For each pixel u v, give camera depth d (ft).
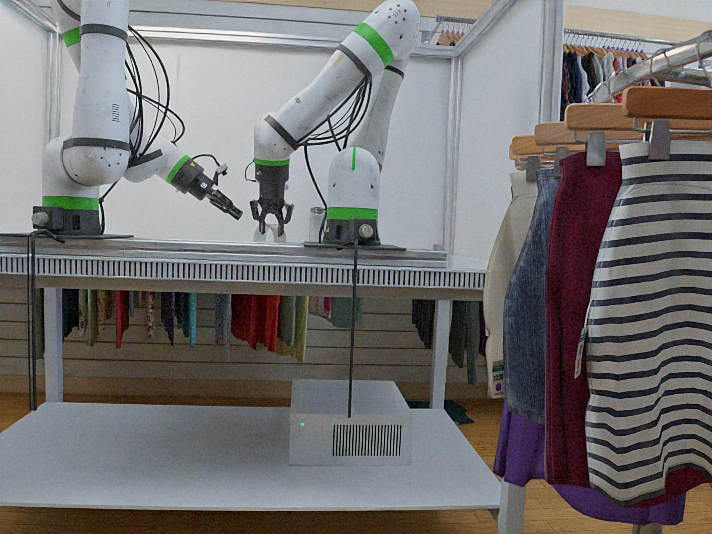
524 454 3.196
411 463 5.630
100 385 9.649
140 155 4.654
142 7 9.240
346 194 4.459
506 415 3.266
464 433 8.596
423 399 10.272
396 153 7.299
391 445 5.537
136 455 5.509
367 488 5.043
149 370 9.738
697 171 1.819
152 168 4.843
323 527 5.715
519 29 5.227
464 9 9.770
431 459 5.746
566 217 2.164
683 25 10.222
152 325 8.147
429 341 8.516
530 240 2.490
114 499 4.601
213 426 6.423
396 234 7.383
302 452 5.461
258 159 5.015
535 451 3.155
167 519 5.711
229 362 9.913
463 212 6.945
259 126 4.737
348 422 5.479
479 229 6.289
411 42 4.597
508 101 5.484
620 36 9.097
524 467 3.196
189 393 9.824
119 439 5.888
